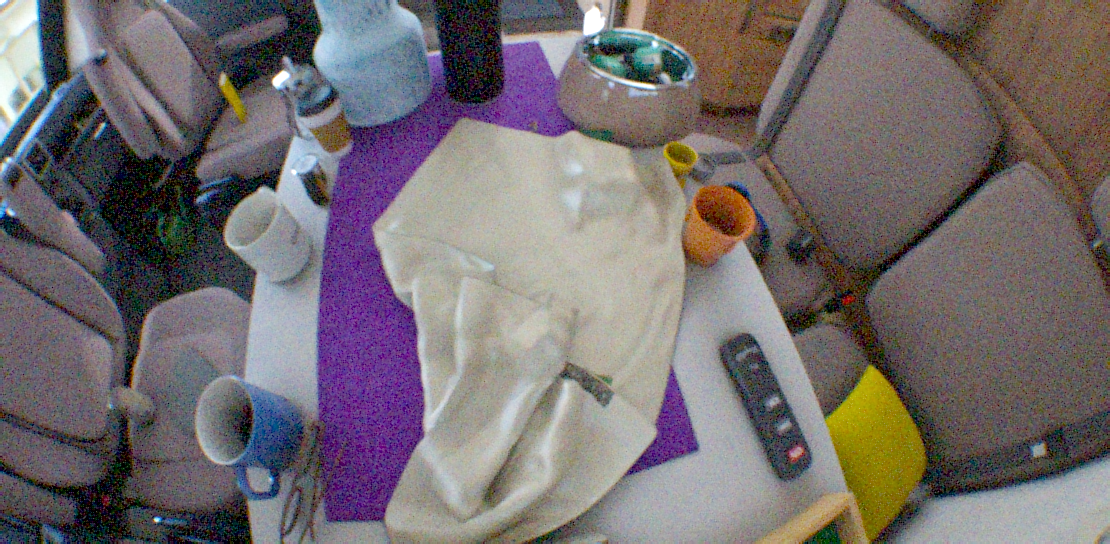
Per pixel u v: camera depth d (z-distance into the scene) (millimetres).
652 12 1423
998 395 322
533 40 687
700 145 967
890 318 598
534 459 291
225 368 533
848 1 512
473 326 330
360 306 368
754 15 1254
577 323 371
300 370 325
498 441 297
